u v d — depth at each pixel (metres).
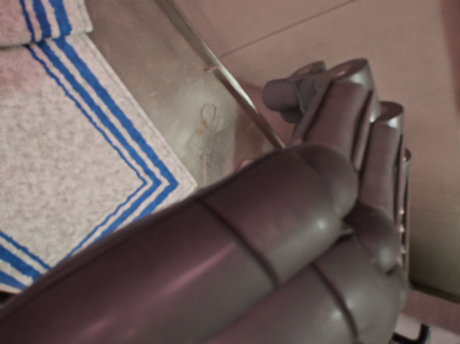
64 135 0.374
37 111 0.352
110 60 0.411
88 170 0.397
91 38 0.391
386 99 0.490
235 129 0.589
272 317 0.051
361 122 0.069
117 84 0.416
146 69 0.449
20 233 0.348
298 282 0.054
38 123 0.353
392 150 0.088
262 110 0.693
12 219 0.342
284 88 0.111
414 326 0.606
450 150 0.519
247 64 0.579
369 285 0.058
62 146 0.373
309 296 0.053
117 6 0.412
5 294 0.892
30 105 0.346
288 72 0.545
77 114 0.383
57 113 0.367
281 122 0.699
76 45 0.376
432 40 0.372
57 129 0.368
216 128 0.555
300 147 0.059
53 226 0.372
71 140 0.380
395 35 0.390
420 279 1.205
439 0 0.331
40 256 0.364
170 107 0.483
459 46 0.363
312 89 0.093
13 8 0.321
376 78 0.463
